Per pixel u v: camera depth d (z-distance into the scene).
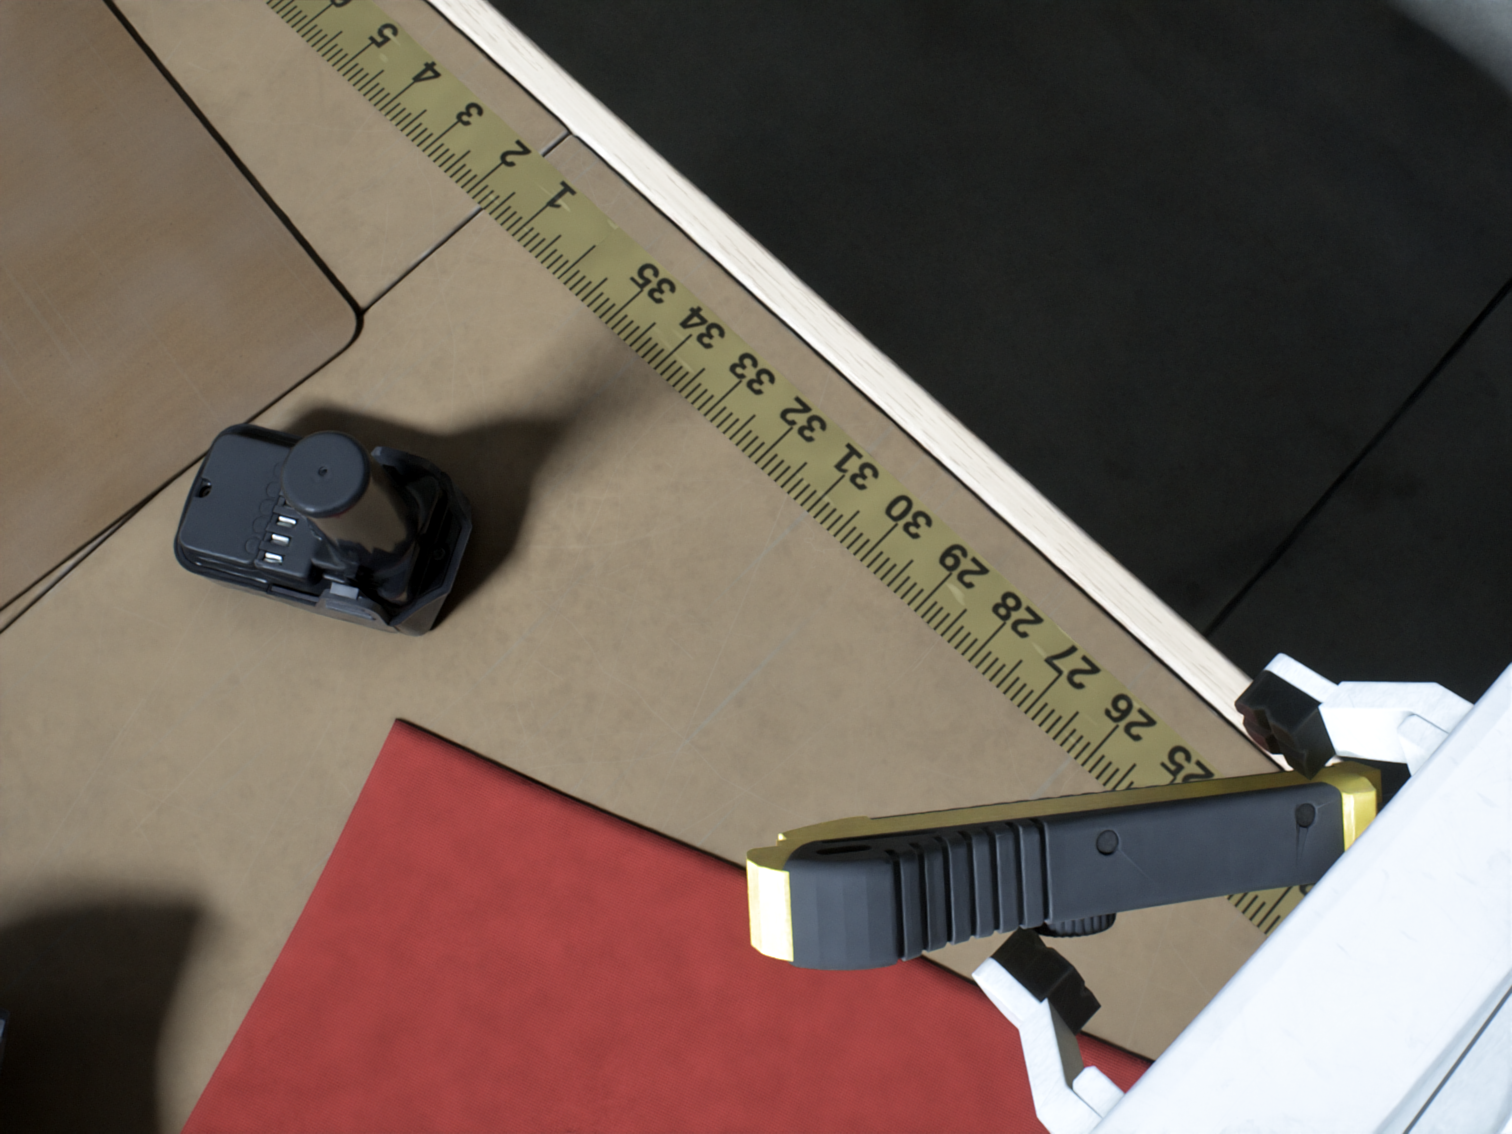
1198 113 1.568
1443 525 1.427
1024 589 0.591
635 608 0.585
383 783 0.559
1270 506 1.429
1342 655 1.383
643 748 0.568
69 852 0.548
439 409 0.610
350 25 0.668
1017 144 1.551
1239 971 0.306
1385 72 1.591
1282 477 1.439
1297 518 1.426
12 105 0.648
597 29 1.584
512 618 0.583
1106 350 1.478
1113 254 1.512
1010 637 0.585
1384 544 1.419
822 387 0.617
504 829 0.555
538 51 0.668
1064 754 0.571
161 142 0.644
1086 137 1.555
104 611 0.579
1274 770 0.570
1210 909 0.553
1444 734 0.331
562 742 0.567
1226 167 1.548
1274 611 1.395
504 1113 0.523
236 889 0.546
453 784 0.560
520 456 0.604
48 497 0.590
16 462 0.595
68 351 0.611
